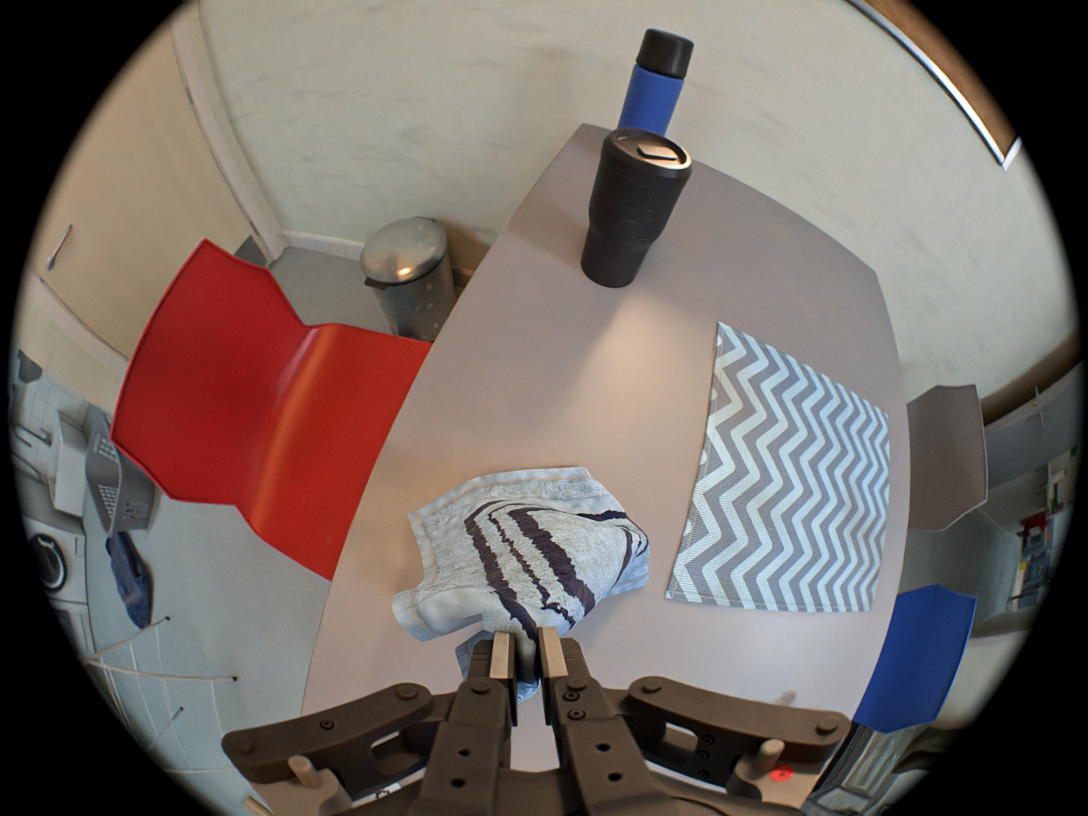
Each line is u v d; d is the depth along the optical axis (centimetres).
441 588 12.1
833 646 25.4
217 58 28.0
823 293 45.6
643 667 25.2
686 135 51.7
